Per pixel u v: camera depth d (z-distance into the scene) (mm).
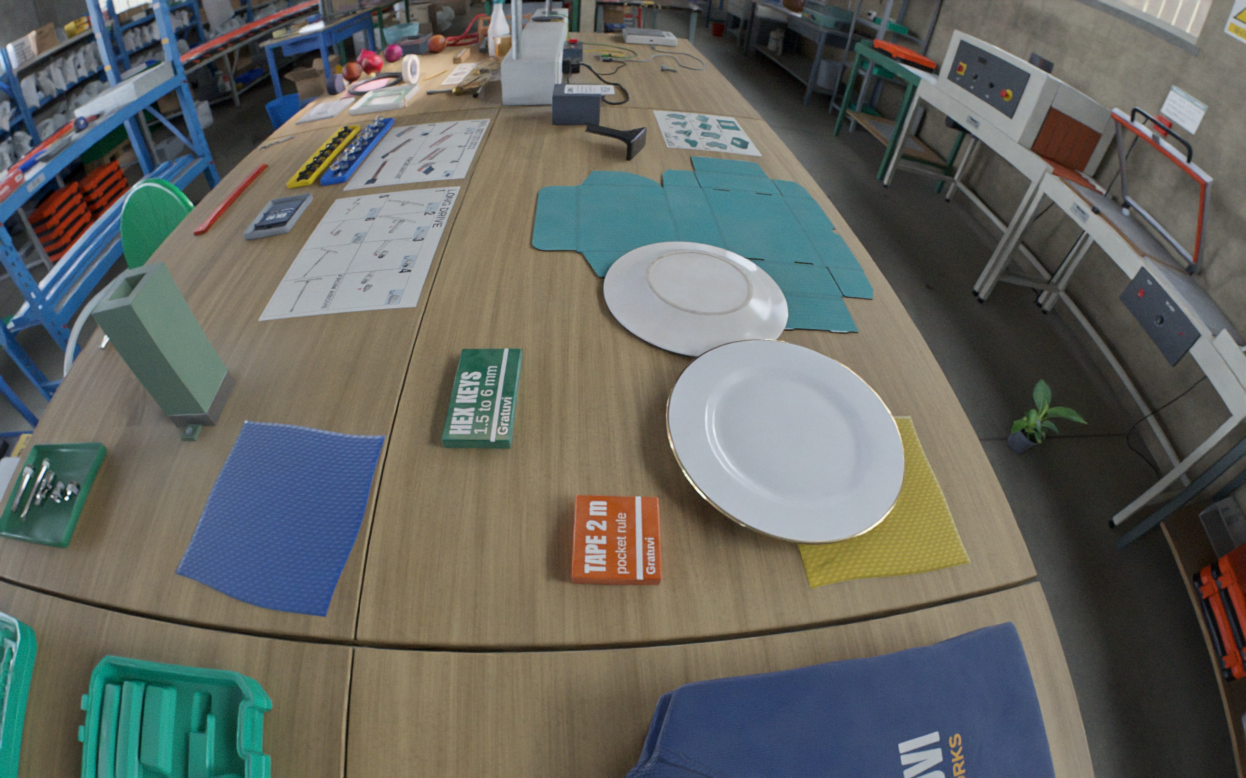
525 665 375
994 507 497
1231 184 1015
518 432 509
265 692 322
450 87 1234
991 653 339
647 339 594
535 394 540
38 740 220
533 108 1103
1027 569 450
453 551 427
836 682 327
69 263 1236
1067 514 1457
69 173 3066
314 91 3181
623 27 4337
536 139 968
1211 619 934
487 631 388
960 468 527
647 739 324
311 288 629
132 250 1029
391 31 1566
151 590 353
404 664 362
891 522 477
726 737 306
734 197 851
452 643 379
